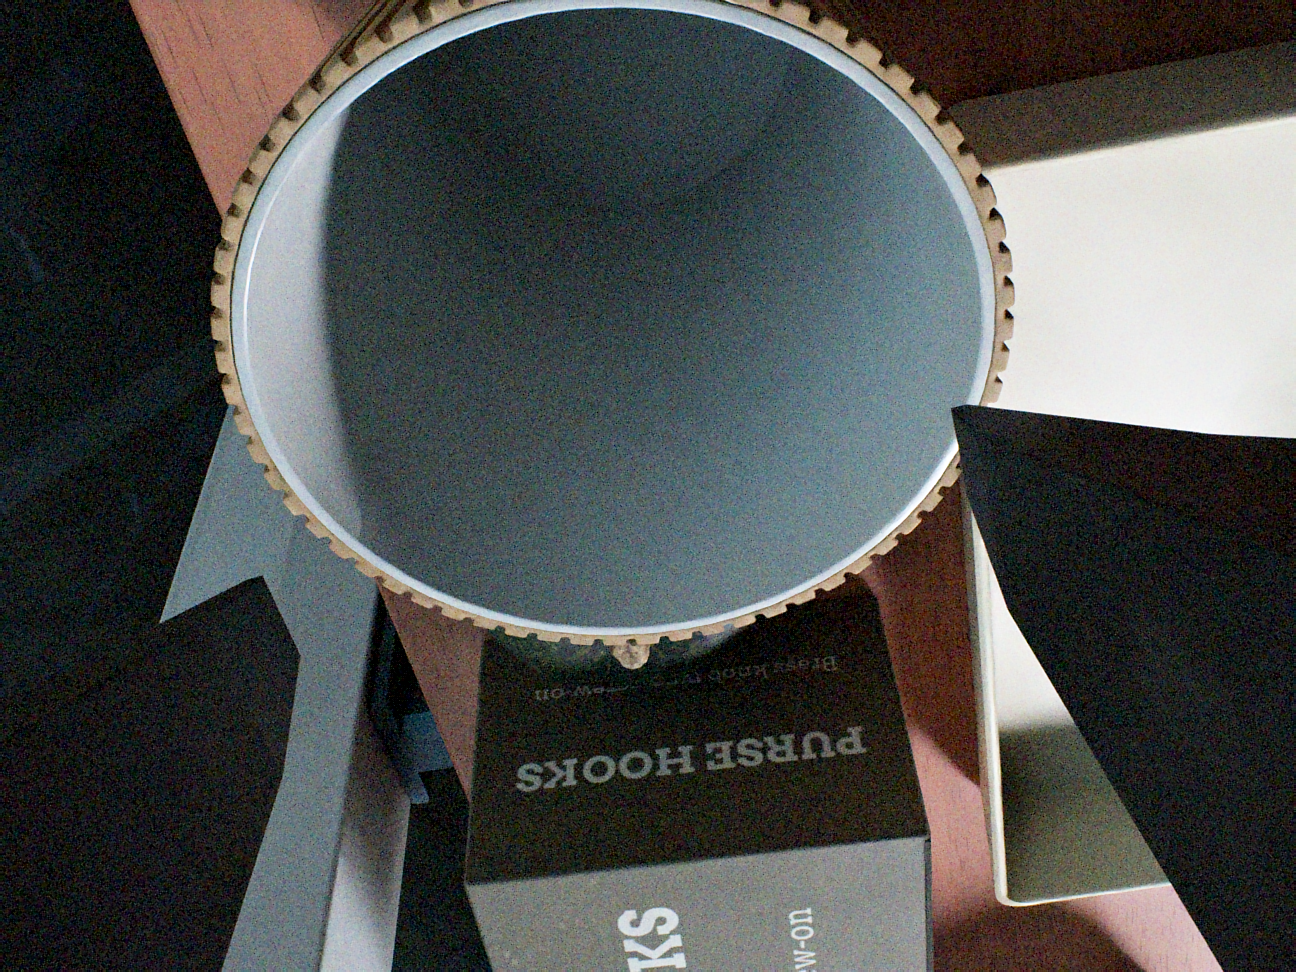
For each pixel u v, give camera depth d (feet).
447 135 0.938
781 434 0.792
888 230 0.756
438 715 1.296
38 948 0.340
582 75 0.930
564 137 0.955
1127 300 1.045
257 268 0.618
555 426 0.832
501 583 0.741
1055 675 0.403
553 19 0.908
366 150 0.801
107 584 5.835
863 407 0.751
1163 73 0.929
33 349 5.161
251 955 1.232
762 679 1.164
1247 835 0.295
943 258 0.674
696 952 1.107
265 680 0.461
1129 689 0.341
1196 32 0.940
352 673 1.472
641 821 1.071
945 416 0.680
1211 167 0.984
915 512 0.700
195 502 5.601
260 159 0.577
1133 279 1.035
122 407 5.324
